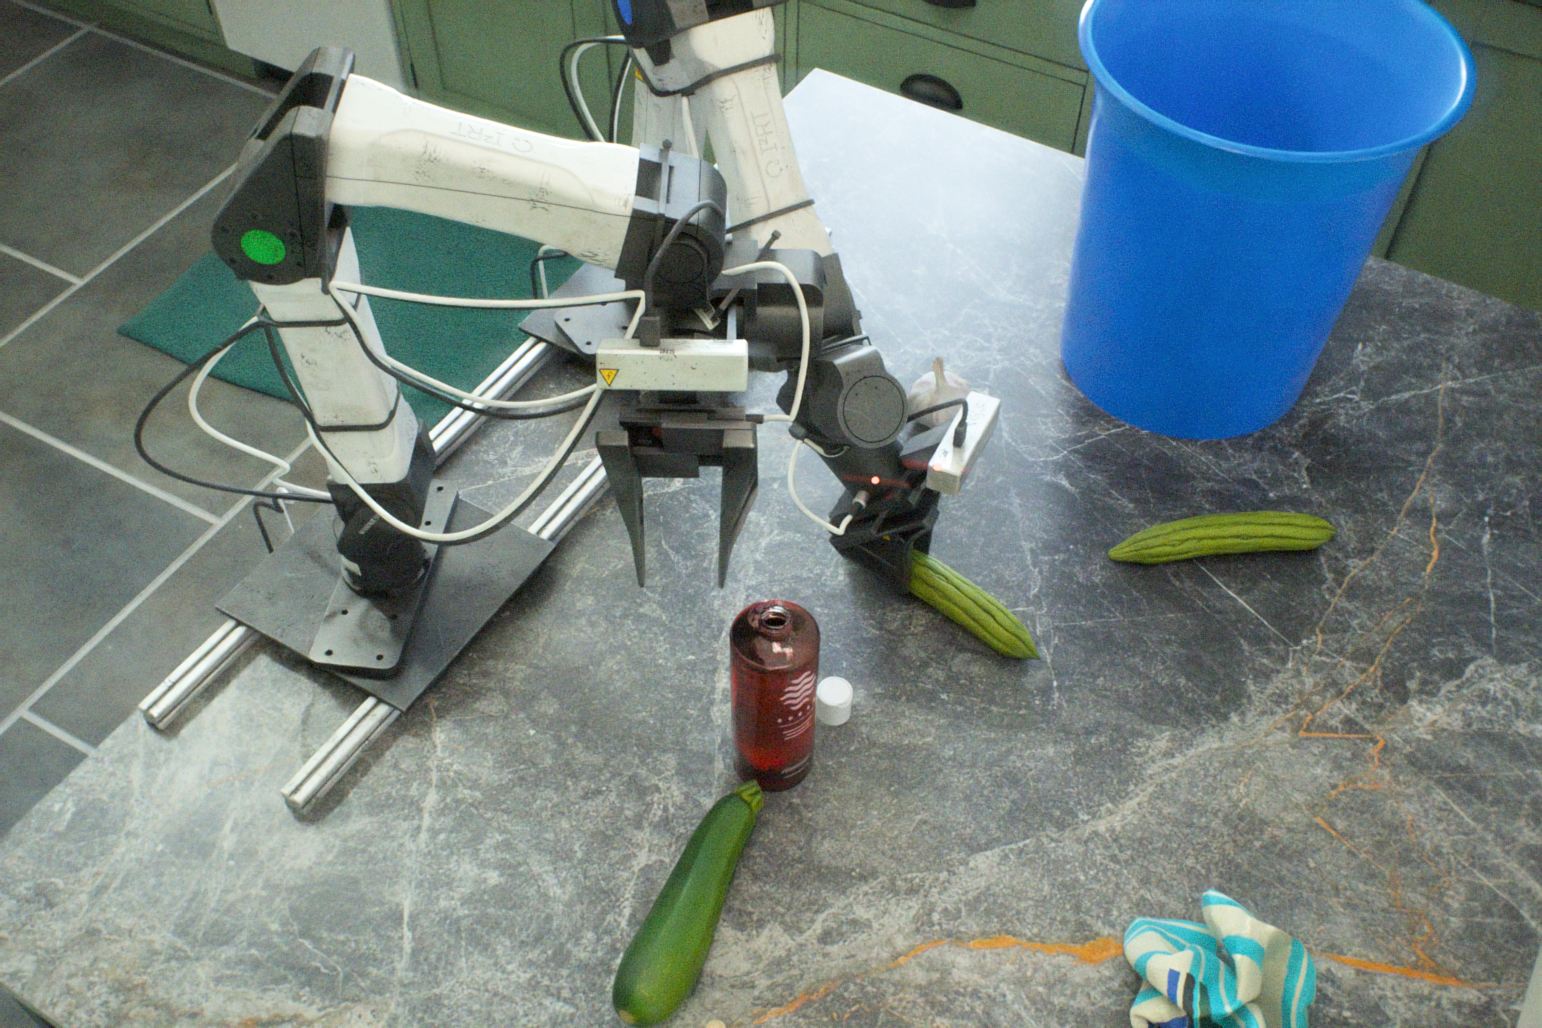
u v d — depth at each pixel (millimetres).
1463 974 1045
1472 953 1055
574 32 2519
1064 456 1363
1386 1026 1020
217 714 1177
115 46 3191
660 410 940
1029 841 1109
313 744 1160
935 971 1043
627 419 943
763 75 1070
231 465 2413
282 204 892
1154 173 1184
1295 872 1094
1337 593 1262
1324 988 1038
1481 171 1913
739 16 1055
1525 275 1978
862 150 1664
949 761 1152
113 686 2135
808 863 1095
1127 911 1073
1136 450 1368
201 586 2253
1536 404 1410
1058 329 1474
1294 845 1109
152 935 1058
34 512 2346
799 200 1096
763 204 1086
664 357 887
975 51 2152
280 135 857
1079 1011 1026
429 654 1183
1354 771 1150
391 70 2795
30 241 2772
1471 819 1124
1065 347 1427
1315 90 1338
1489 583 1270
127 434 2456
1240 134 1400
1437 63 1215
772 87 1074
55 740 2077
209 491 2376
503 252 2752
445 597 1220
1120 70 1313
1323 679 1205
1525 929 1067
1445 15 1796
